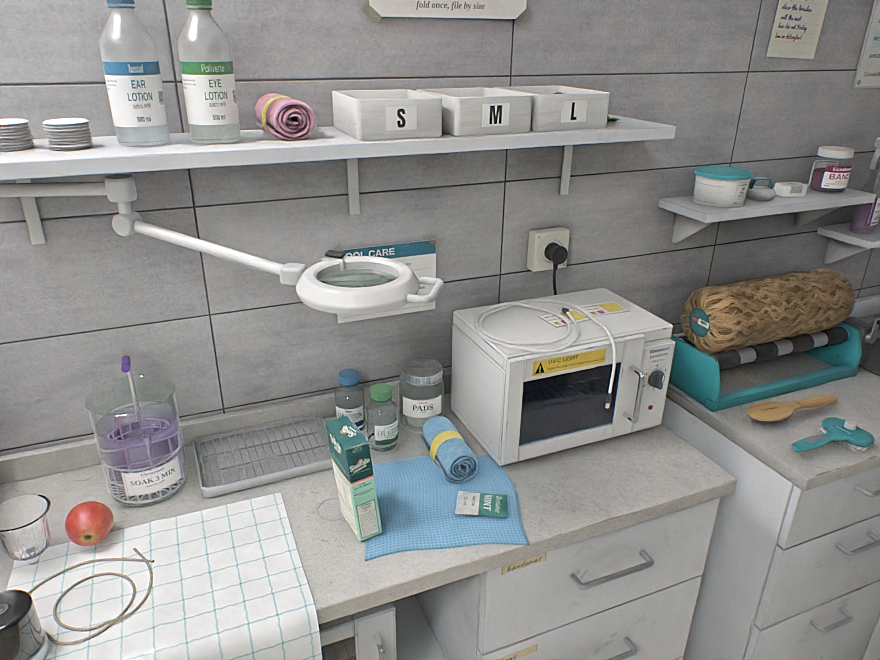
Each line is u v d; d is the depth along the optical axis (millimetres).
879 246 1651
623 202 1478
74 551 1016
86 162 861
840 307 1550
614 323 1247
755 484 1376
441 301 1393
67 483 1169
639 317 1274
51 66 974
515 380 1126
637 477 1200
